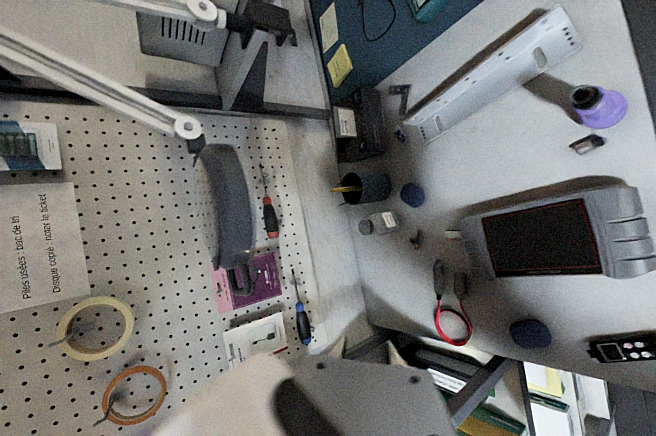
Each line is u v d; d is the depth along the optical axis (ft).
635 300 1.075
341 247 2.542
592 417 3.187
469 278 1.680
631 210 0.975
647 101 0.968
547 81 1.209
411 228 2.001
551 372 2.414
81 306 1.296
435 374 2.135
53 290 1.344
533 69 1.232
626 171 1.044
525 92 1.288
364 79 2.150
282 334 1.926
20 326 1.258
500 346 1.575
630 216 0.980
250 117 2.187
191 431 0.230
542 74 1.220
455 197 1.679
